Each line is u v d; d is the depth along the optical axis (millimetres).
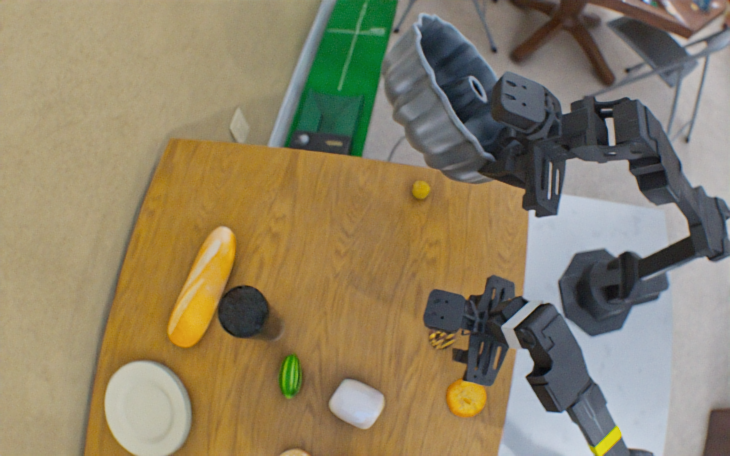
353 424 642
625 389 803
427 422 673
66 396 674
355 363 717
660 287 824
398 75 501
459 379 692
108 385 688
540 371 458
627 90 1769
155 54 828
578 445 772
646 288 827
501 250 768
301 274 777
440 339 713
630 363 822
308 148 1648
